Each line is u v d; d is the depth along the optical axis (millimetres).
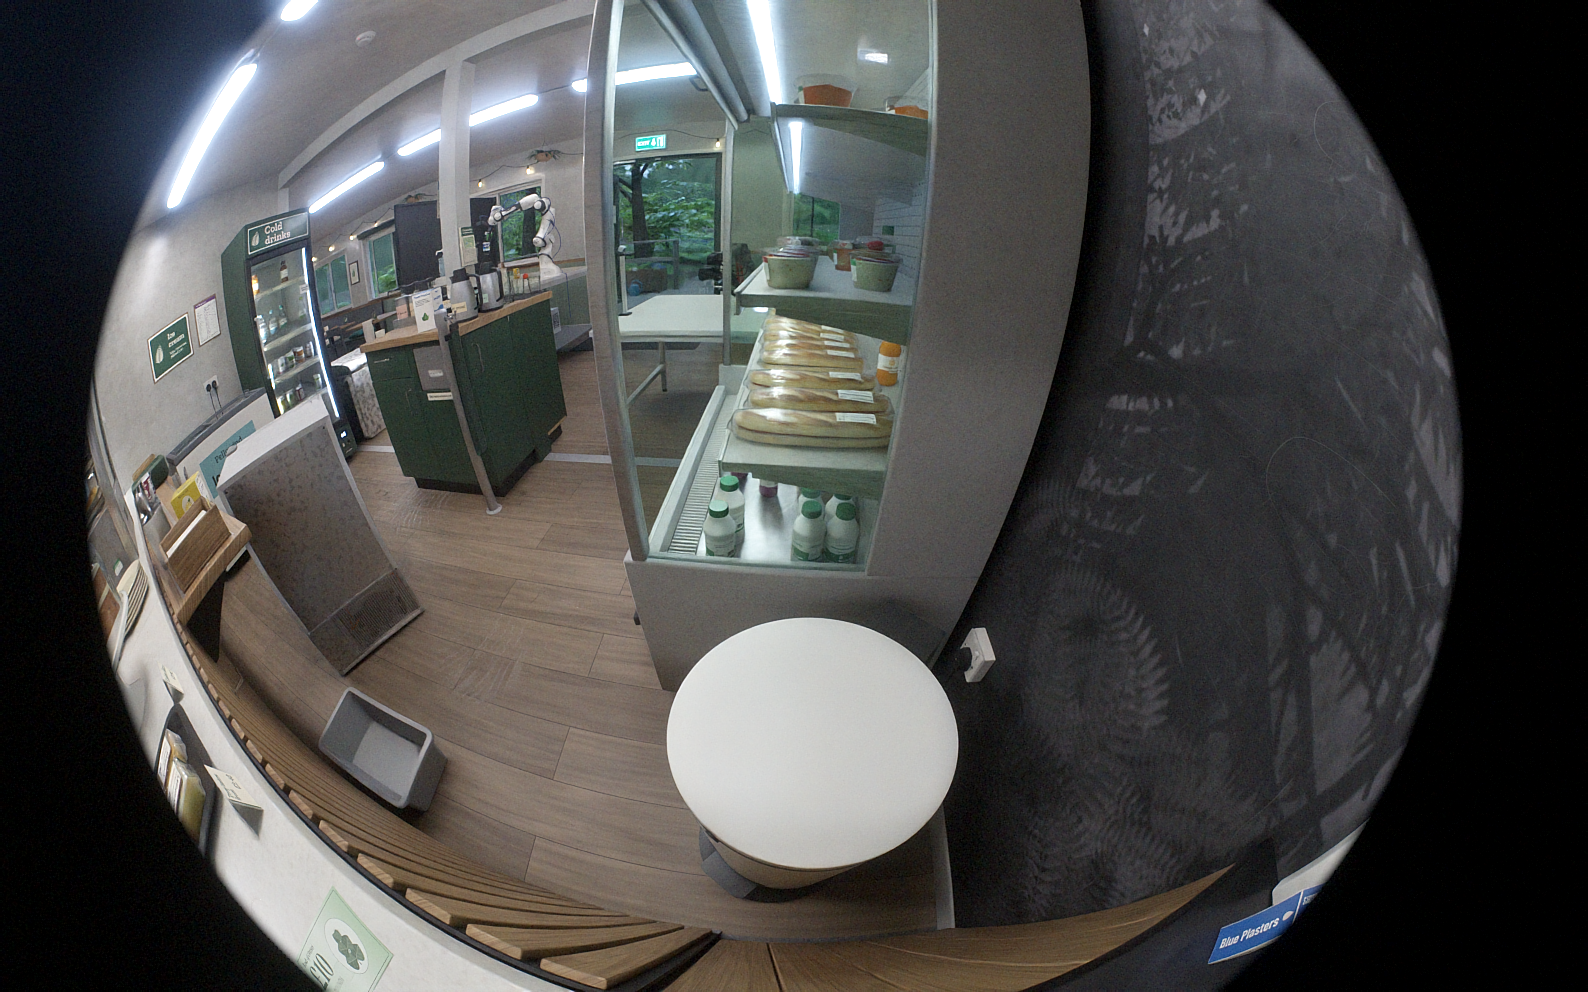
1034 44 281
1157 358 353
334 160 1390
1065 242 444
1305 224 93
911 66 657
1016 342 533
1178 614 300
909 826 325
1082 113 328
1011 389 572
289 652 850
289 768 166
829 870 315
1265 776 107
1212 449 274
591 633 1295
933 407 598
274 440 649
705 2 441
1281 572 170
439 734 862
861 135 435
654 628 916
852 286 690
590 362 3730
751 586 817
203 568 234
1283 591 164
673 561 809
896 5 391
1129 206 344
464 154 1323
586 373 3461
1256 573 202
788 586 812
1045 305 498
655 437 2474
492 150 3111
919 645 550
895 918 577
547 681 1113
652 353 3941
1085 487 507
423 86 1015
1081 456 519
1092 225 433
